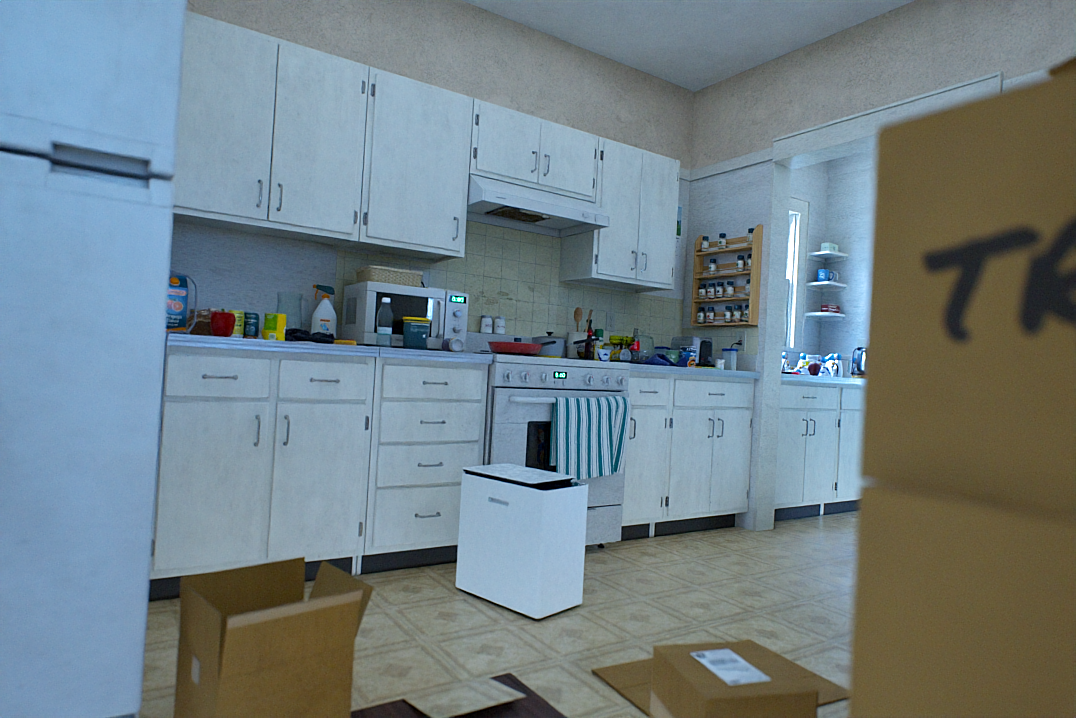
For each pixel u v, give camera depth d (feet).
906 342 1.998
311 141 9.024
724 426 12.296
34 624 4.294
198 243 9.233
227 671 4.455
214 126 8.364
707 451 12.056
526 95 12.156
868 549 1.961
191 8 9.136
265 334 8.038
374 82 9.534
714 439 12.153
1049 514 1.658
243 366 7.715
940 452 1.895
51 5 4.289
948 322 1.897
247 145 8.580
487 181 10.433
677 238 14.310
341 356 8.384
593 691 5.971
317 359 8.220
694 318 13.936
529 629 7.299
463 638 6.963
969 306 1.851
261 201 8.584
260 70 8.651
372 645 6.670
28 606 4.276
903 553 1.880
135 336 4.575
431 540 9.070
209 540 7.548
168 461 7.308
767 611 8.285
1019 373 1.736
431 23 11.100
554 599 7.706
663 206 12.650
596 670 6.331
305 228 9.039
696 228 14.280
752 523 12.675
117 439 4.528
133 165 4.682
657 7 11.282
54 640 4.354
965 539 1.756
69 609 4.396
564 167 11.358
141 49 4.567
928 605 1.818
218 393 7.573
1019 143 1.771
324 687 4.946
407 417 8.845
